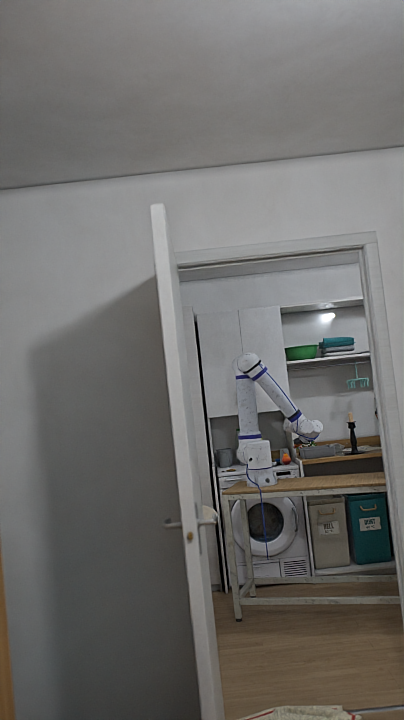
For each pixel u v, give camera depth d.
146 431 2.647
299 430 4.122
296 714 2.562
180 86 1.995
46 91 1.938
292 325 5.159
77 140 2.307
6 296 2.688
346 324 5.155
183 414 1.802
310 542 4.424
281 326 4.760
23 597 2.609
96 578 2.611
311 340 5.150
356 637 3.399
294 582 4.140
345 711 2.632
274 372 4.739
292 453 4.811
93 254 2.696
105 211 2.707
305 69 1.971
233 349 4.753
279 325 4.761
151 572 2.610
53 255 2.697
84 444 2.646
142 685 2.582
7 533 2.626
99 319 2.678
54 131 2.215
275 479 4.004
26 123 2.133
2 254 2.700
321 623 3.656
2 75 1.823
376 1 1.659
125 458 2.641
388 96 2.218
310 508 4.544
